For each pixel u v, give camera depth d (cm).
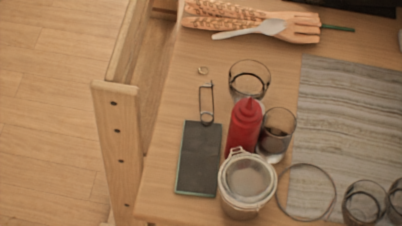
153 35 160.1
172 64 131.5
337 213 115.2
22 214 189.3
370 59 135.7
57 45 225.3
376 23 141.6
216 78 130.2
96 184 196.7
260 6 141.8
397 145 124.0
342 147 123.0
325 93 129.7
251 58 133.6
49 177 196.8
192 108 125.9
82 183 196.6
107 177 150.1
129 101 118.8
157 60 155.9
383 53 136.9
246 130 107.1
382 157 122.3
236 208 106.0
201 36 136.0
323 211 115.2
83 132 206.6
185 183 115.8
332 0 143.9
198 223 112.7
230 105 126.9
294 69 132.8
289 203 115.7
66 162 200.2
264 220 113.8
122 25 125.5
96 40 227.6
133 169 143.8
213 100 125.7
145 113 147.3
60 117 209.1
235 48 134.8
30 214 189.5
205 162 118.4
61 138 204.8
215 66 131.9
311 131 124.5
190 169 117.4
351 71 133.3
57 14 233.3
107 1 238.1
